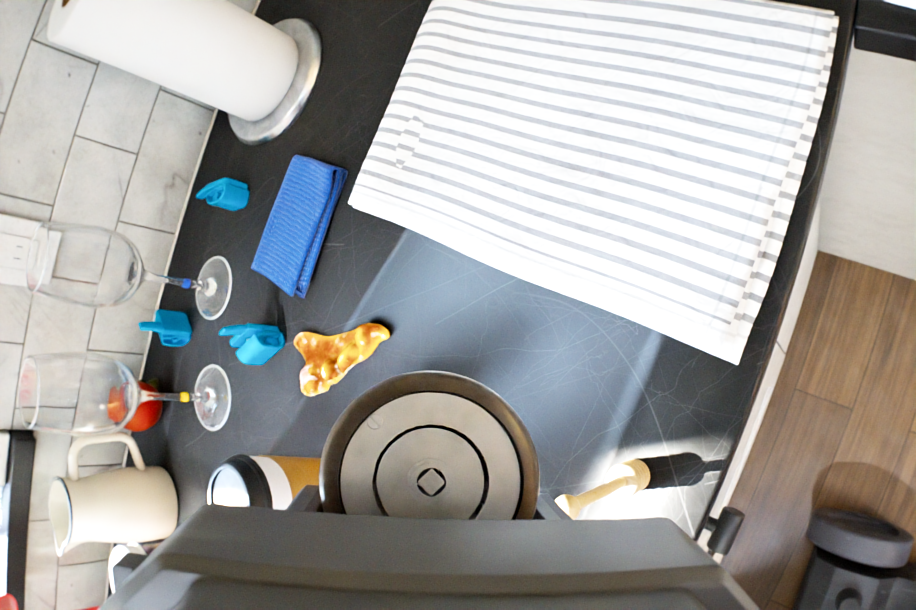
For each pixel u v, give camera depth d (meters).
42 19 0.445
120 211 0.584
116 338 0.621
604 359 0.357
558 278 0.373
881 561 0.778
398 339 0.446
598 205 0.365
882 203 0.615
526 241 0.388
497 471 0.144
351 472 0.139
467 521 0.104
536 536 0.098
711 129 0.330
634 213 0.352
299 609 0.073
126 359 0.638
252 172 0.580
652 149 0.350
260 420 0.524
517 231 0.393
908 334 0.955
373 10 0.515
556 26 0.398
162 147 0.600
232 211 0.590
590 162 0.372
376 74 0.499
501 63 0.420
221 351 0.570
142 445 0.646
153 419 0.584
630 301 0.345
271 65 0.519
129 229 0.598
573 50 0.388
